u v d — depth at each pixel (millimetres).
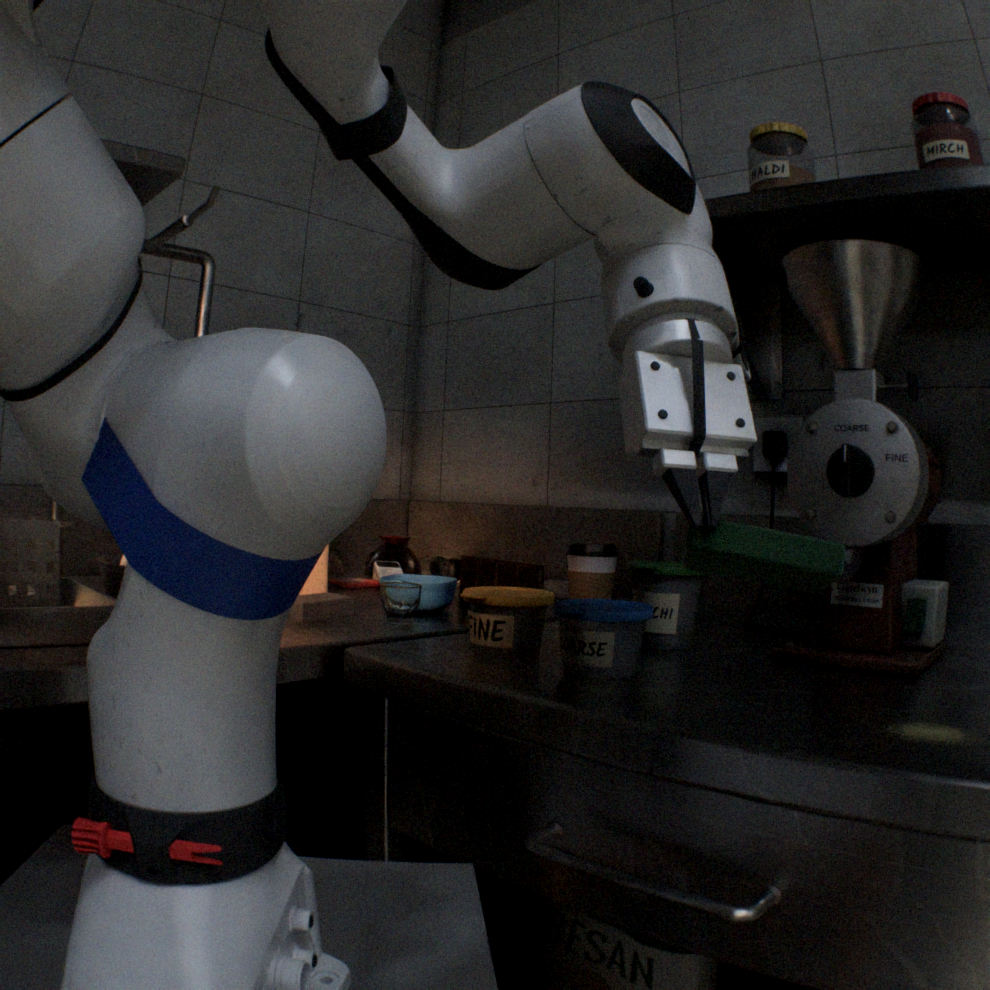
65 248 275
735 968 982
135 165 984
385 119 412
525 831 631
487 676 685
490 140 466
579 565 968
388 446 1717
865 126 1043
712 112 1244
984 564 909
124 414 344
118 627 344
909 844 407
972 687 605
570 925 779
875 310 674
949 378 974
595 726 568
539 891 617
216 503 320
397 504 1703
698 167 1269
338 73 367
